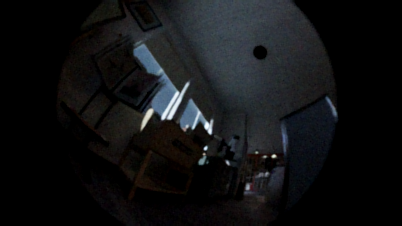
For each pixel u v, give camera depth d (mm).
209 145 2652
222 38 1861
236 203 1277
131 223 201
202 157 1371
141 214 323
